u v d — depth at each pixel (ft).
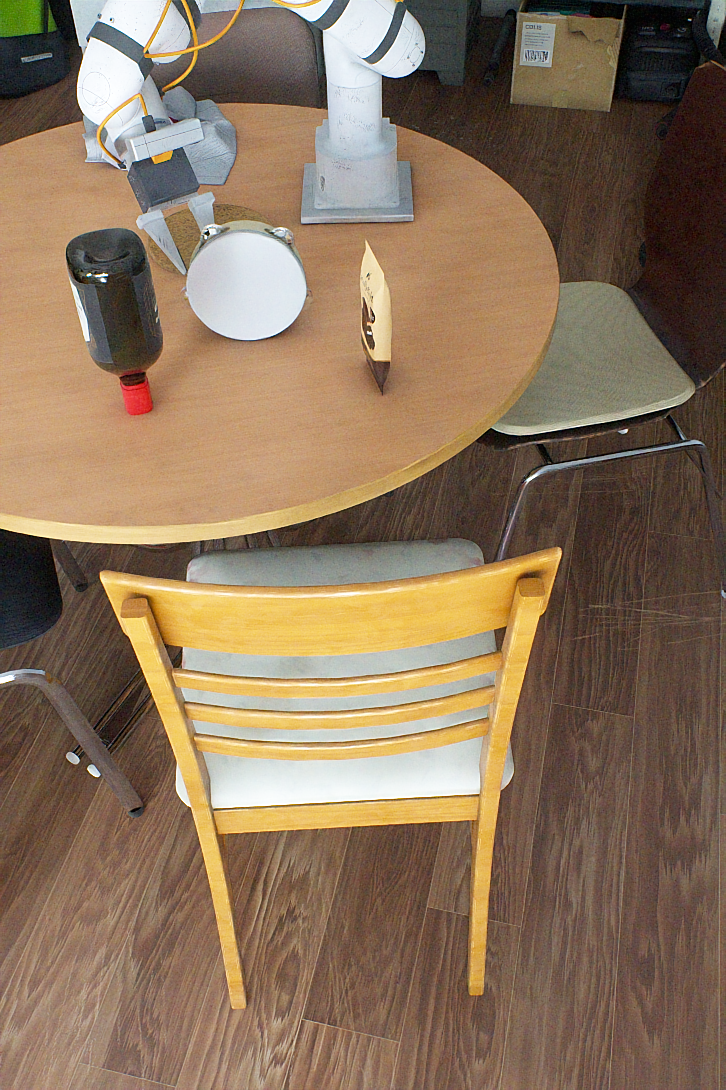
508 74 12.109
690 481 7.557
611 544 7.165
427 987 5.207
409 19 4.653
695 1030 5.045
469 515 7.385
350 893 5.542
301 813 4.339
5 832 5.832
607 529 7.260
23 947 5.397
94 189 5.709
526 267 5.099
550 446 7.847
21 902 5.558
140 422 4.396
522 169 10.640
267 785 4.251
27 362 4.691
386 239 5.301
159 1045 5.059
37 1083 4.962
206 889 5.577
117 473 4.190
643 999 5.145
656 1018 5.085
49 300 5.012
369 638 3.268
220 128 5.977
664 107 11.454
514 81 11.447
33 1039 5.094
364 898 5.521
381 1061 4.984
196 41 4.316
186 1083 4.943
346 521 7.377
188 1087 4.931
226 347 4.730
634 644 6.591
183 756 3.858
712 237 5.922
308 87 6.808
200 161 5.873
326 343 4.732
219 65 6.680
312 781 4.255
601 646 6.586
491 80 11.793
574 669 6.473
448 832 5.762
